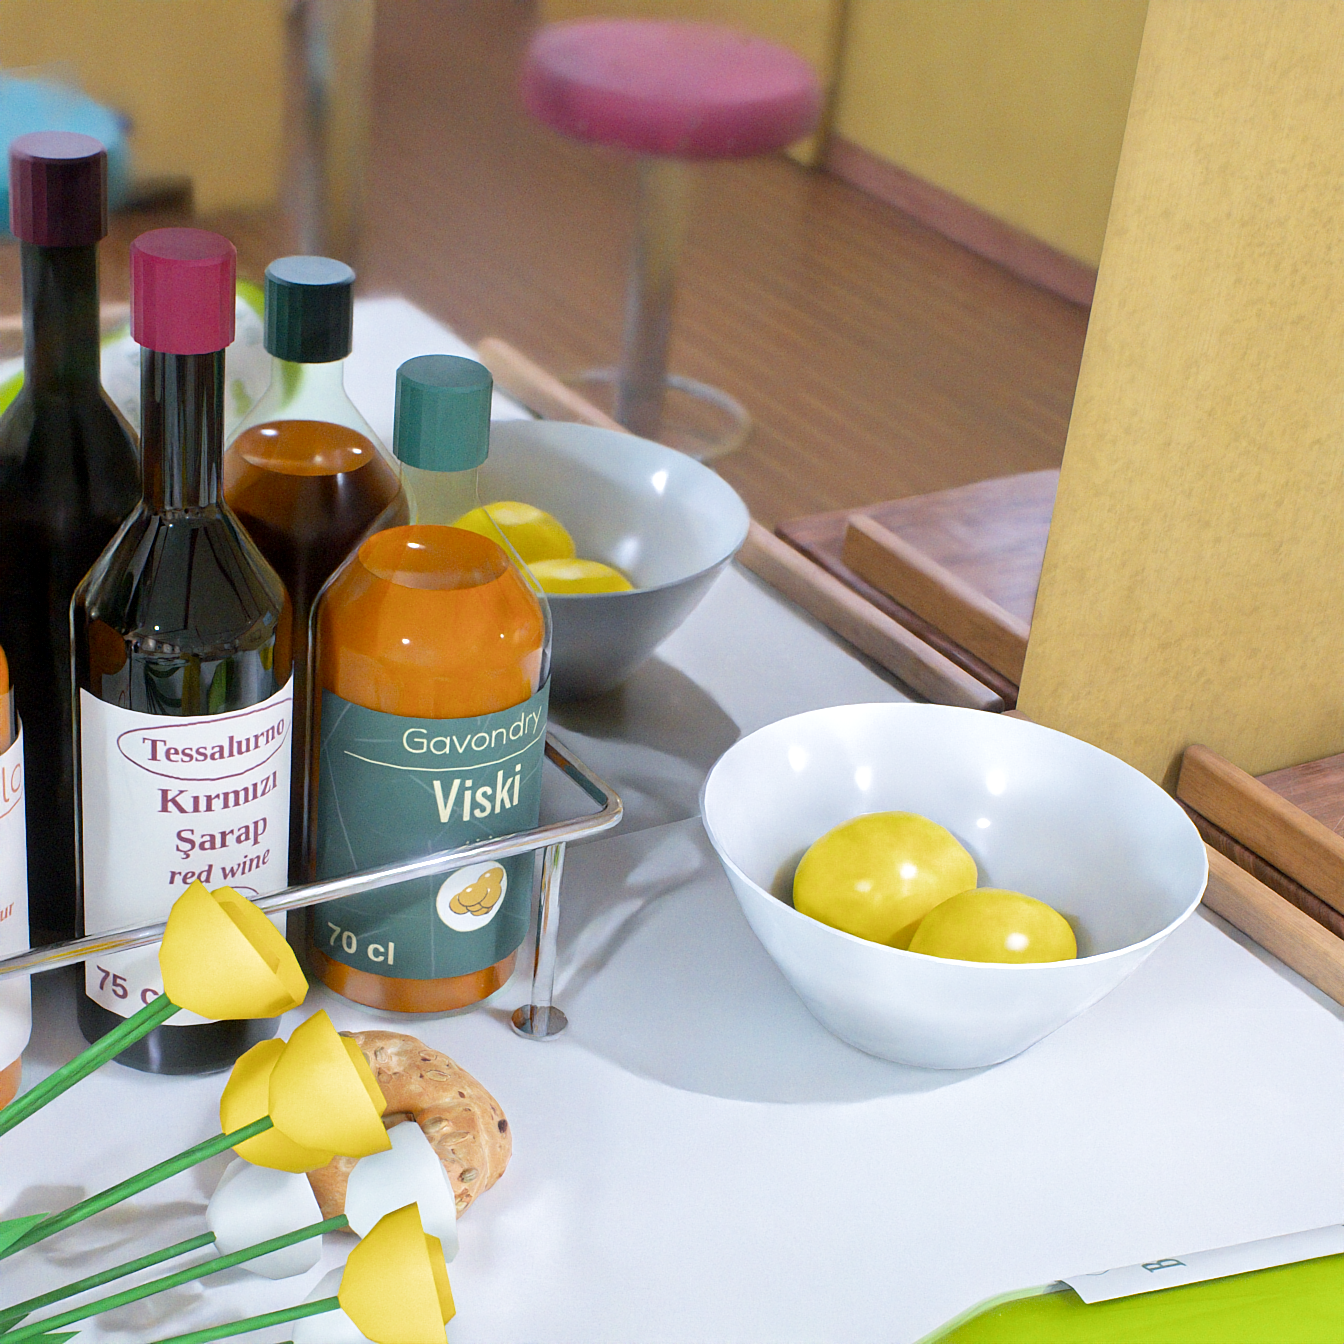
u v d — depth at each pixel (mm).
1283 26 1128
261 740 916
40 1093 762
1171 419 1211
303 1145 771
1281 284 1205
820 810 1090
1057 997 969
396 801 963
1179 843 1037
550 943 1004
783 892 1070
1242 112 1141
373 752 956
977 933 999
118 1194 764
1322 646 1351
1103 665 1271
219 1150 770
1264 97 1143
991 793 1099
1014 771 1096
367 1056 954
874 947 946
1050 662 1250
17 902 910
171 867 926
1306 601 1327
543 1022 1023
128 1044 826
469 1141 927
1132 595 1257
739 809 1054
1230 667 1321
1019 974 946
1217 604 1292
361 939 998
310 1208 882
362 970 1005
